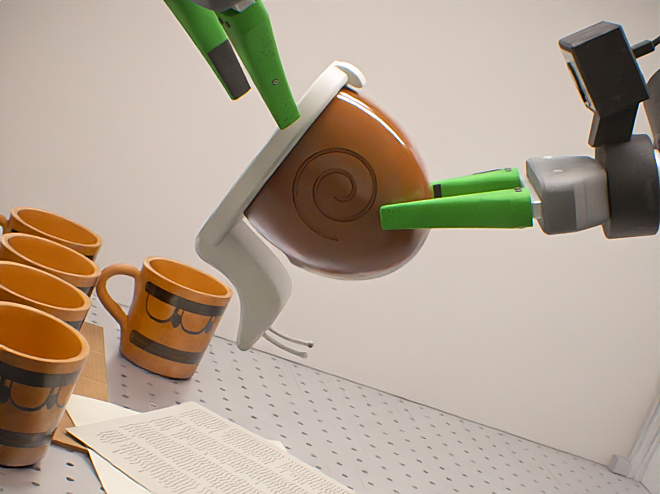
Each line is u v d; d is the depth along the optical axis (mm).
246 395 1278
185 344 1222
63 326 951
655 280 1492
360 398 1421
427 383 1485
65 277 1075
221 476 1057
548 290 1473
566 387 1517
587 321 1494
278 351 1441
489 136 1402
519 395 1510
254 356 1410
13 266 1040
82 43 1296
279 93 709
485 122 1396
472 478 1315
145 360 1224
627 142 763
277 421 1243
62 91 1308
